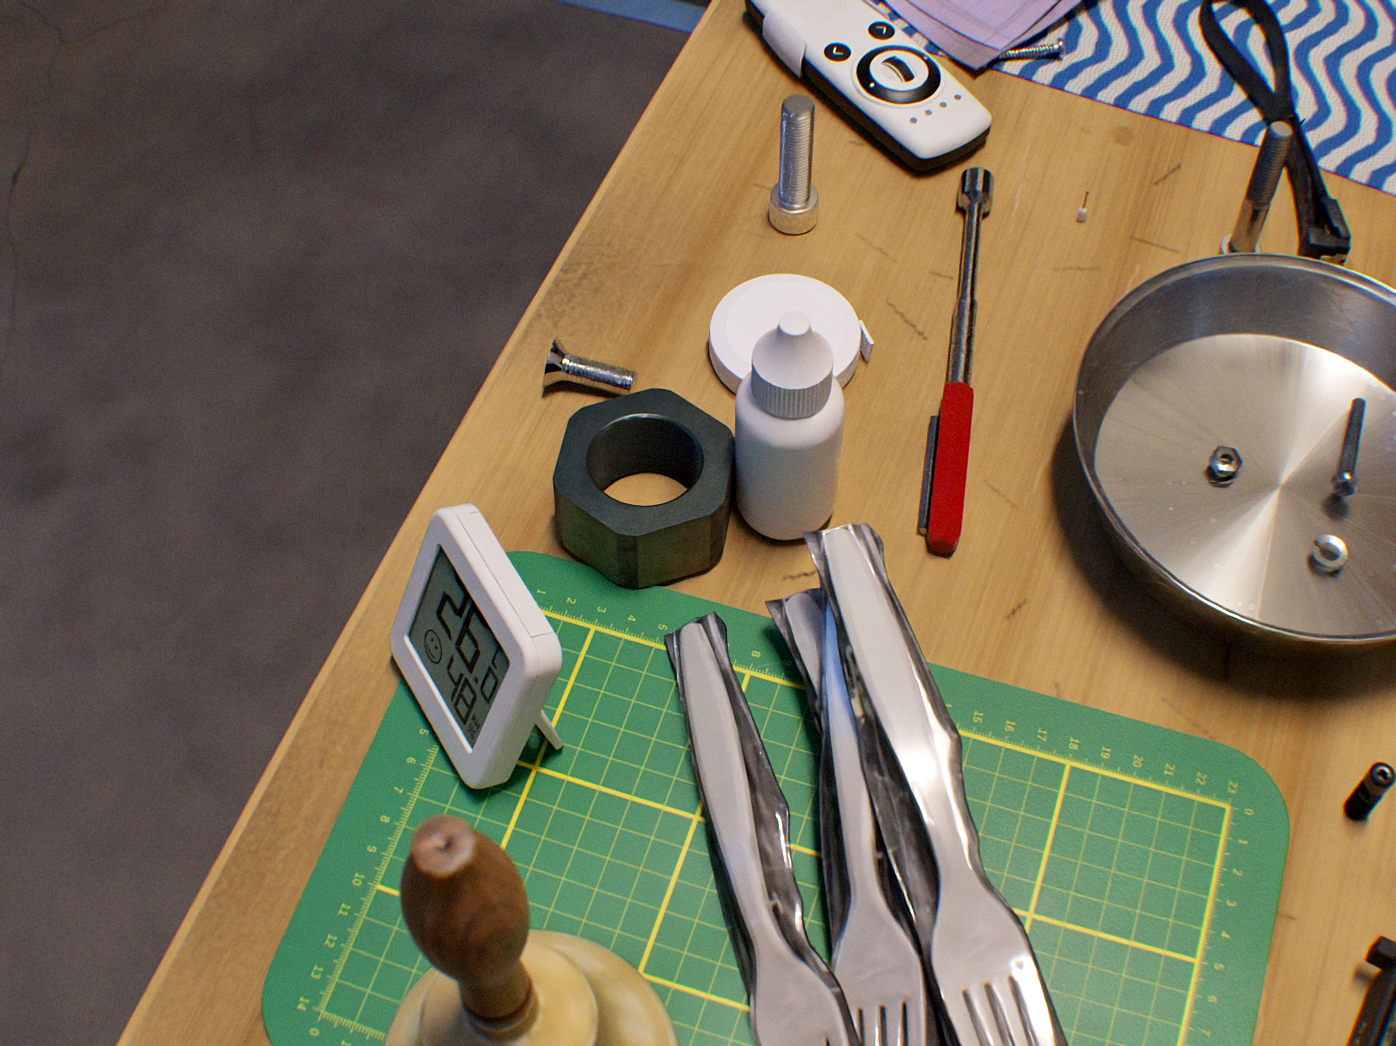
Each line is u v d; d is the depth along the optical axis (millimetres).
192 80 1989
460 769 491
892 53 640
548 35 2012
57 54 2028
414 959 468
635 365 585
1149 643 522
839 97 640
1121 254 610
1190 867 478
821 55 644
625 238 617
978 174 615
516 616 457
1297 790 493
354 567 1605
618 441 544
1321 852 482
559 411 575
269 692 1533
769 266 609
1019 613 529
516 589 463
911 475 558
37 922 1410
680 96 658
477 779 484
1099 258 609
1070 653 521
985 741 502
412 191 1873
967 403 561
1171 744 500
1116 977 460
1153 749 499
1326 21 681
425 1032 403
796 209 607
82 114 1964
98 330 1774
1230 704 510
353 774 503
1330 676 514
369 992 462
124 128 1947
